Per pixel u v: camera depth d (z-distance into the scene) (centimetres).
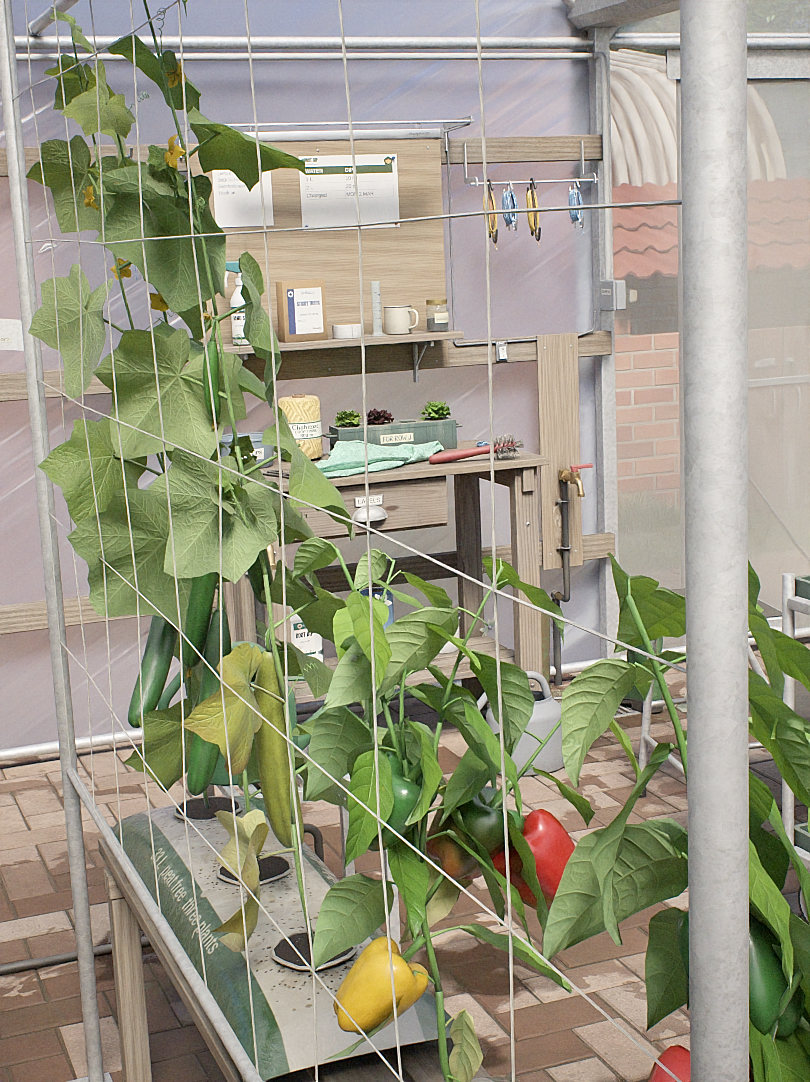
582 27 490.1
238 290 444.0
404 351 478.2
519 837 153.5
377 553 169.2
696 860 74.3
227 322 457.0
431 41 471.4
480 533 488.4
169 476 201.4
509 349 492.1
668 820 109.5
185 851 243.6
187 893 230.5
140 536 226.0
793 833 334.3
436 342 481.5
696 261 68.9
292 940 210.7
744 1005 75.6
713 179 67.8
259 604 338.3
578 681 94.7
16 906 366.2
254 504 199.8
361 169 463.9
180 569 203.8
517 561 450.0
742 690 72.5
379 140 446.3
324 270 465.0
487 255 91.6
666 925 110.0
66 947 343.9
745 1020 75.8
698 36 67.0
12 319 444.1
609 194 490.6
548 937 107.3
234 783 317.4
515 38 481.4
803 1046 103.6
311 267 463.4
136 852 255.1
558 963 326.4
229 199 451.2
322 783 173.2
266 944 210.5
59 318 246.2
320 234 462.8
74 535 221.4
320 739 171.7
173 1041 301.5
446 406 472.5
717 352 69.2
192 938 220.7
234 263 443.1
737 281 68.9
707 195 68.1
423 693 165.2
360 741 170.3
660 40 498.6
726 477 70.3
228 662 193.2
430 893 159.3
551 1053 291.0
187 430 203.6
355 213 465.4
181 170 446.4
